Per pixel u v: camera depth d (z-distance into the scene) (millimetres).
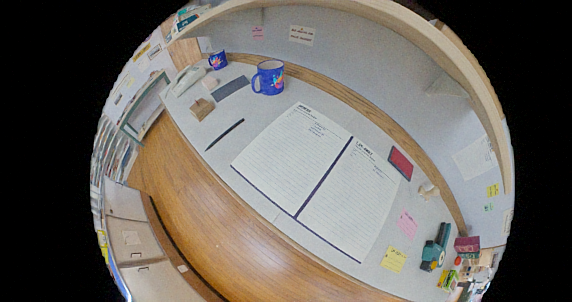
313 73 335
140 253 304
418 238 278
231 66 408
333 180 281
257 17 164
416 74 156
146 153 1071
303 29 205
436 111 186
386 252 259
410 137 301
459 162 203
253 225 1075
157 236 659
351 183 284
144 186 947
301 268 1014
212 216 1043
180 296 400
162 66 609
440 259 219
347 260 250
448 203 311
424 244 274
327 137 310
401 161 325
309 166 284
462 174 210
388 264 250
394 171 309
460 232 296
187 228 963
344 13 109
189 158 1160
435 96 158
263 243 1042
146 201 767
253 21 174
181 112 312
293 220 264
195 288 615
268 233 1071
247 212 1099
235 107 329
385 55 172
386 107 307
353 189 281
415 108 236
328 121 325
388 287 232
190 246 916
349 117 358
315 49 265
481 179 129
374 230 260
